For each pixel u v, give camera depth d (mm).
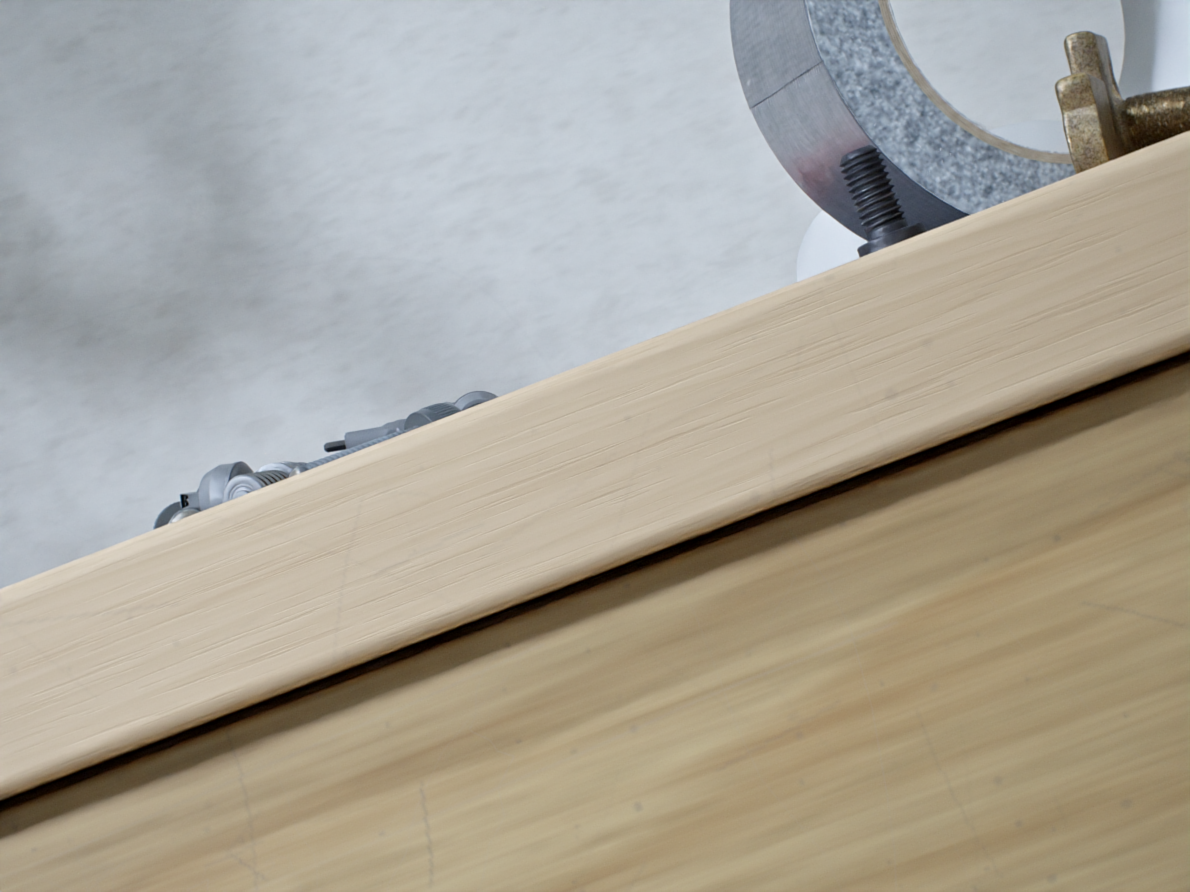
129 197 871
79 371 870
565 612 387
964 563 382
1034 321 371
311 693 391
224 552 380
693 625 385
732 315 375
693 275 852
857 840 382
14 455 870
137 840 392
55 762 381
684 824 384
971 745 381
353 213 863
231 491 469
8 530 869
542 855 386
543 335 856
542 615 387
